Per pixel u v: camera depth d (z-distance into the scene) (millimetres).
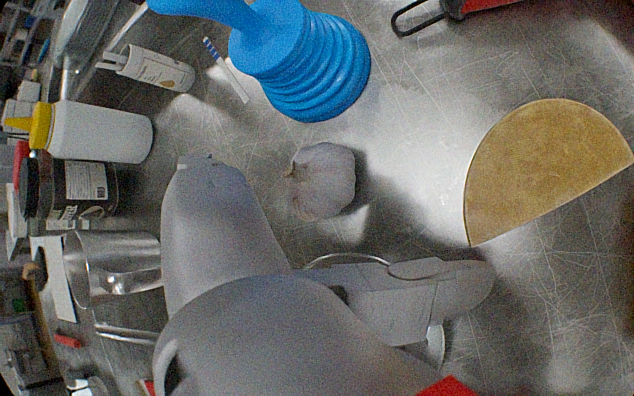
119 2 496
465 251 215
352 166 233
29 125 235
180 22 331
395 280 109
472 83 214
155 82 309
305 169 225
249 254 87
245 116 308
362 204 252
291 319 56
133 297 406
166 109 370
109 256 291
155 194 374
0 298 3574
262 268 84
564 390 166
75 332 569
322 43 210
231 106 317
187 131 348
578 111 156
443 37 223
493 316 202
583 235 173
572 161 157
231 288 67
